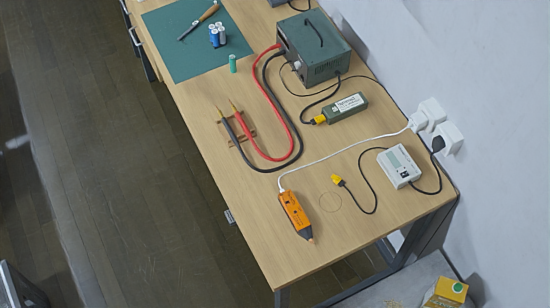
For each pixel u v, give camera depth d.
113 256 2.347
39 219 2.432
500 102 1.220
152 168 2.565
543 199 1.198
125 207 2.465
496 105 1.239
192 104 1.707
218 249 2.366
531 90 1.100
